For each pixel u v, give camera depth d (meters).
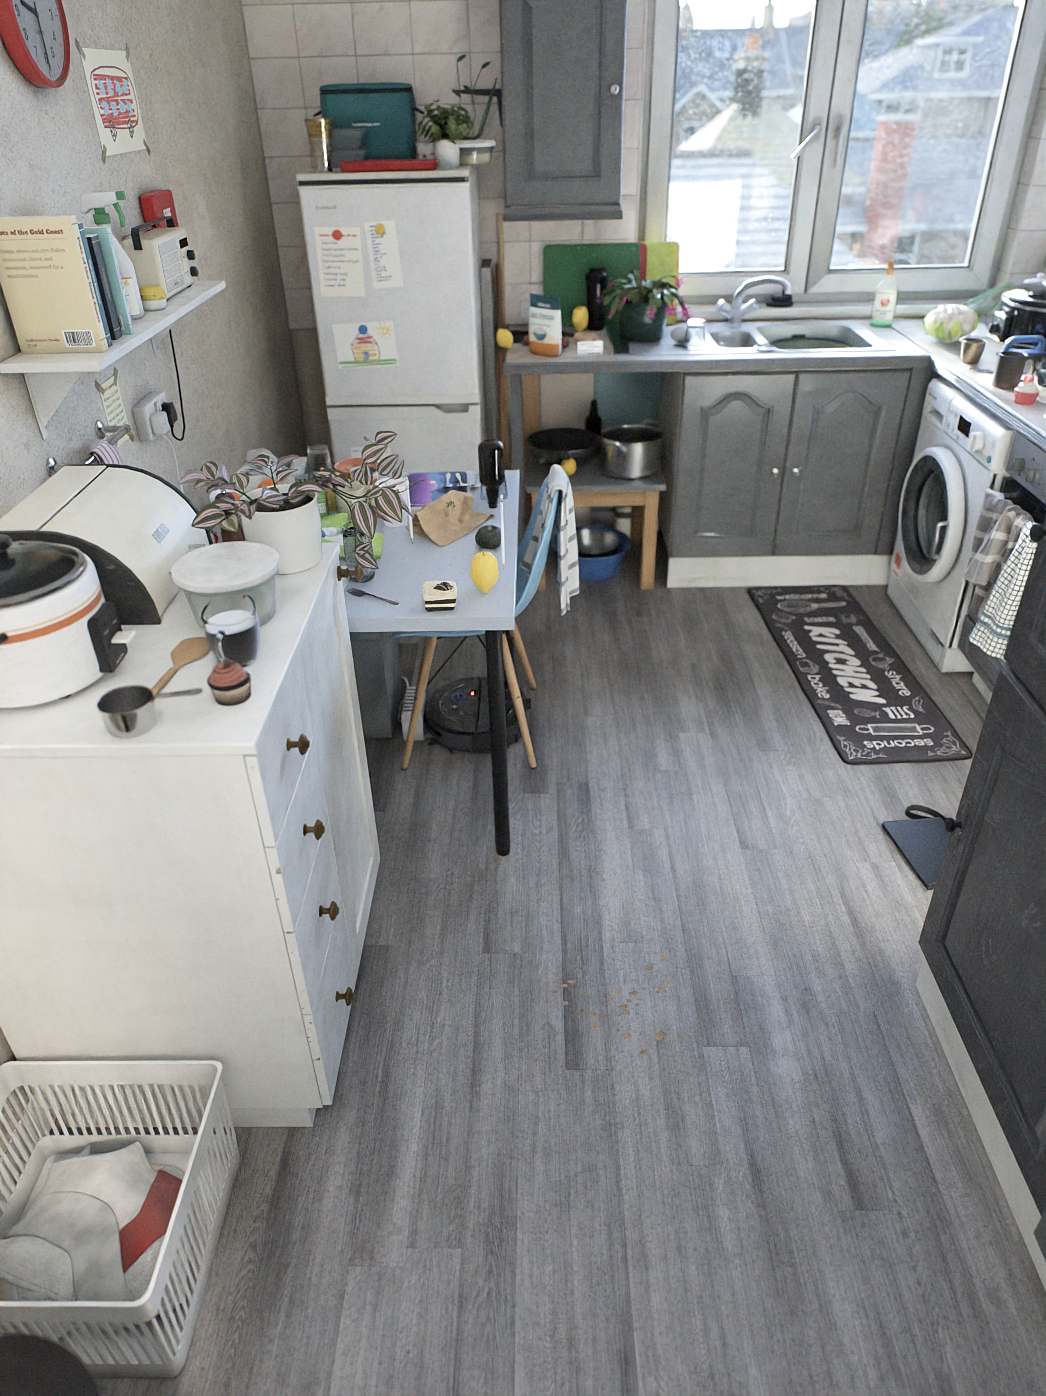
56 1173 1.702
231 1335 1.568
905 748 2.875
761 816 2.638
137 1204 1.618
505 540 2.439
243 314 3.243
